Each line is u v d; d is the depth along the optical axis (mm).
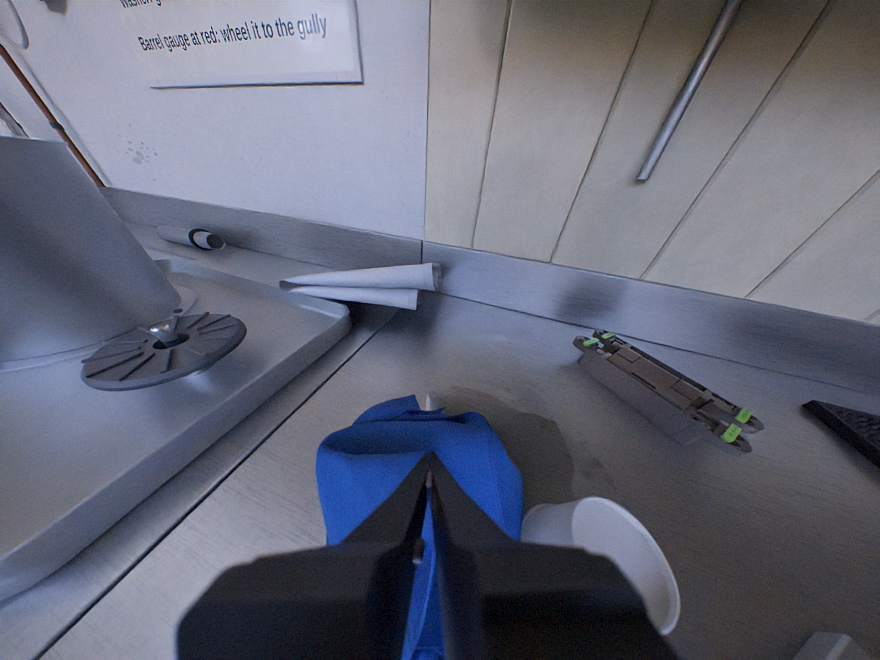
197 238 480
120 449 151
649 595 85
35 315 193
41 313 195
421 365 259
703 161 229
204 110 382
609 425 212
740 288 280
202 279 377
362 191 374
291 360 214
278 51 291
